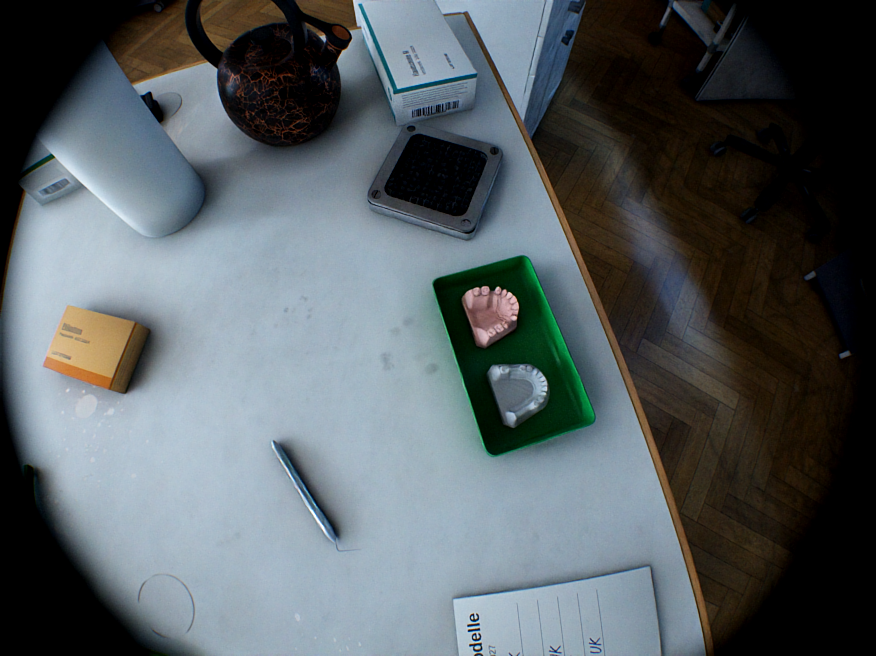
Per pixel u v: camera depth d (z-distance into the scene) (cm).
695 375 131.8
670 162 164.8
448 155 52.6
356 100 59.3
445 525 39.1
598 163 163.5
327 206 52.3
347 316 46.9
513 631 35.1
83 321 43.1
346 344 45.7
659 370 132.4
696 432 125.0
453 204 50.1
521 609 35.8
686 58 192.5
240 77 44.7
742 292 143.2
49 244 50.6
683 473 120.5
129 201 43.0
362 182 53.7
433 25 56.5
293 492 40.0
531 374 41.9
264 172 54.3
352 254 49.8
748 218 155.5
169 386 43.7
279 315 46.8
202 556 37.5
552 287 48.4
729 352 134.7
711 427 125.5
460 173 51.8
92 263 49.3
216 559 37.5
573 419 42.7
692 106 178.5
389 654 34.8
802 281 145.4
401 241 50.5
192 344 45.5
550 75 139.9
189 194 49.2
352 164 54.8
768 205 145.4
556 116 172.8
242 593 36.4
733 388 130.1
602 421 42.8
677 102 179.0
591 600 36.0
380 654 34.8
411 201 50.4
